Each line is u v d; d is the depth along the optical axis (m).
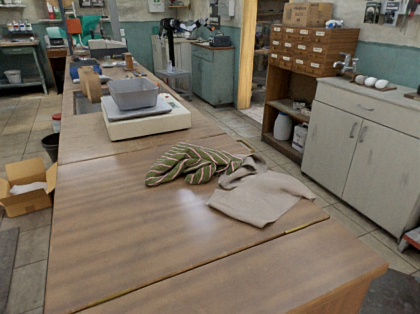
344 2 2.202
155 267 0.533
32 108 4.240
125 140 1.043
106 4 5.168
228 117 3.864
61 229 0.625
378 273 0.539
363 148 1.869
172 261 0.545
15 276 1.583
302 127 2.676
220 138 1.057
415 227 1.785
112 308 0.461
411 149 1.583
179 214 0.669
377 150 1.778
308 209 0.685
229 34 3.947
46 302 0.471
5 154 2.905
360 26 2.119
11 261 1.667
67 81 1.890
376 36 2.022
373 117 1.757
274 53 2.646
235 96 4.147
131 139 1.051
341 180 2.100
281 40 2.520
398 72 1.932
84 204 0.704
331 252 0.565
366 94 1.765
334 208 2.113
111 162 0.895
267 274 0.519
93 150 0.971
